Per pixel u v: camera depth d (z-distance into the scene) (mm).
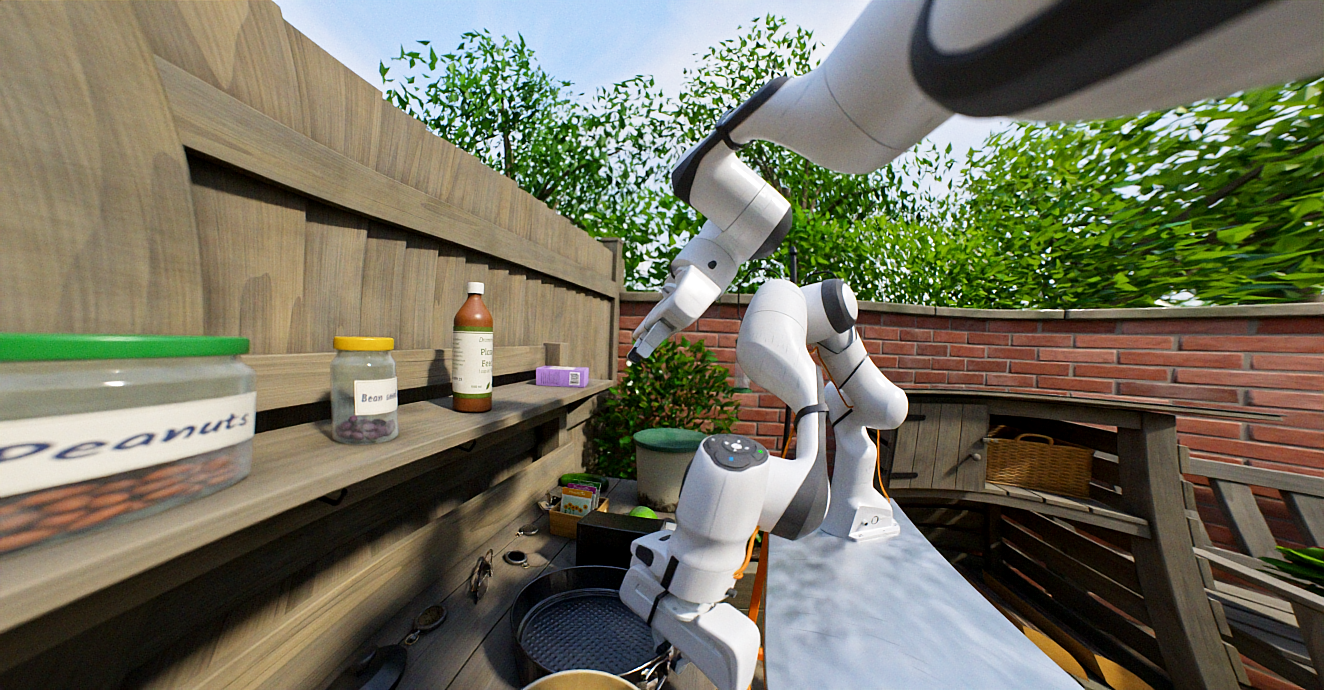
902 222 2098
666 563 370
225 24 396
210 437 239
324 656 392
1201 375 1499
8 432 204
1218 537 1509
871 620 503
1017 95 125
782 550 751
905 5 188
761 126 327
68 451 210
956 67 127
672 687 385
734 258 542
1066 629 1270
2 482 205
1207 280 1843
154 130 336
